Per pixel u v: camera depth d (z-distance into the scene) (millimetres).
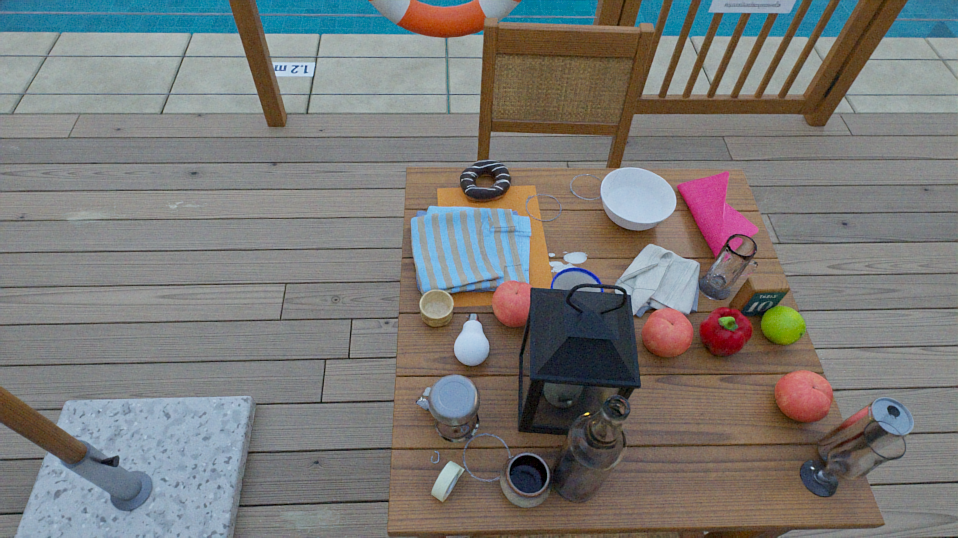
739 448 961
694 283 1113
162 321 1913
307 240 2121
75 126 2421
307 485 1630
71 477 1559
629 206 1246
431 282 1082
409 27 1985
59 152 2333
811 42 2261
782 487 927
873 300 2051
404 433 957
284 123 2452
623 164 2398
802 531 1603
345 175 2312
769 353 1064
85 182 2246
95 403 1678
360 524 1577
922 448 1749
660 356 1034
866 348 1942
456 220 1179
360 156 2375
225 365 1830
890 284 2093
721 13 2147
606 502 905
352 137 2444
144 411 1669
